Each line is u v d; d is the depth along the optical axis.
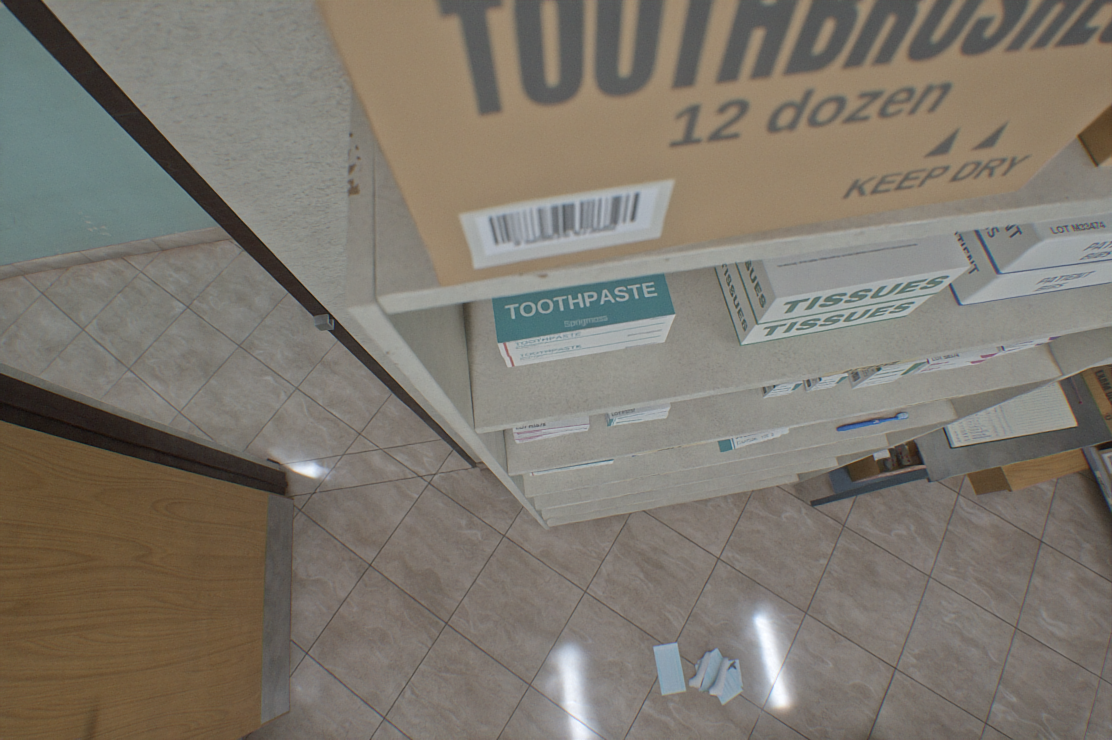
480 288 0.295
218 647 1.546
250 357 2.411
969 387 0.901
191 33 0.409
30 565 1.003
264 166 0.555
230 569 1.671
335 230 0.674
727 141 0.224
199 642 1.468
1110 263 0.571
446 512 2.151
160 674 1.299
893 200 0.298
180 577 1.439
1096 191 0.318
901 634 1.972
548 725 1.862
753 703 1.889
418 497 2.175
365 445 2.256
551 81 0.180
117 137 1.988
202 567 1.538
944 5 0.178
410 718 1.867
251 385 2.359
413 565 2.072
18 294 2.545
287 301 2.524
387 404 2.327
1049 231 0.499
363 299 0.286
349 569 2.064
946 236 0.519
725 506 2.162
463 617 2.001
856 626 1.985
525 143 0.204
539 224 0.255
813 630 1.981
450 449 2.251
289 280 0.757
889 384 0.903
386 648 1.956
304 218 0.642
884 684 1.906
